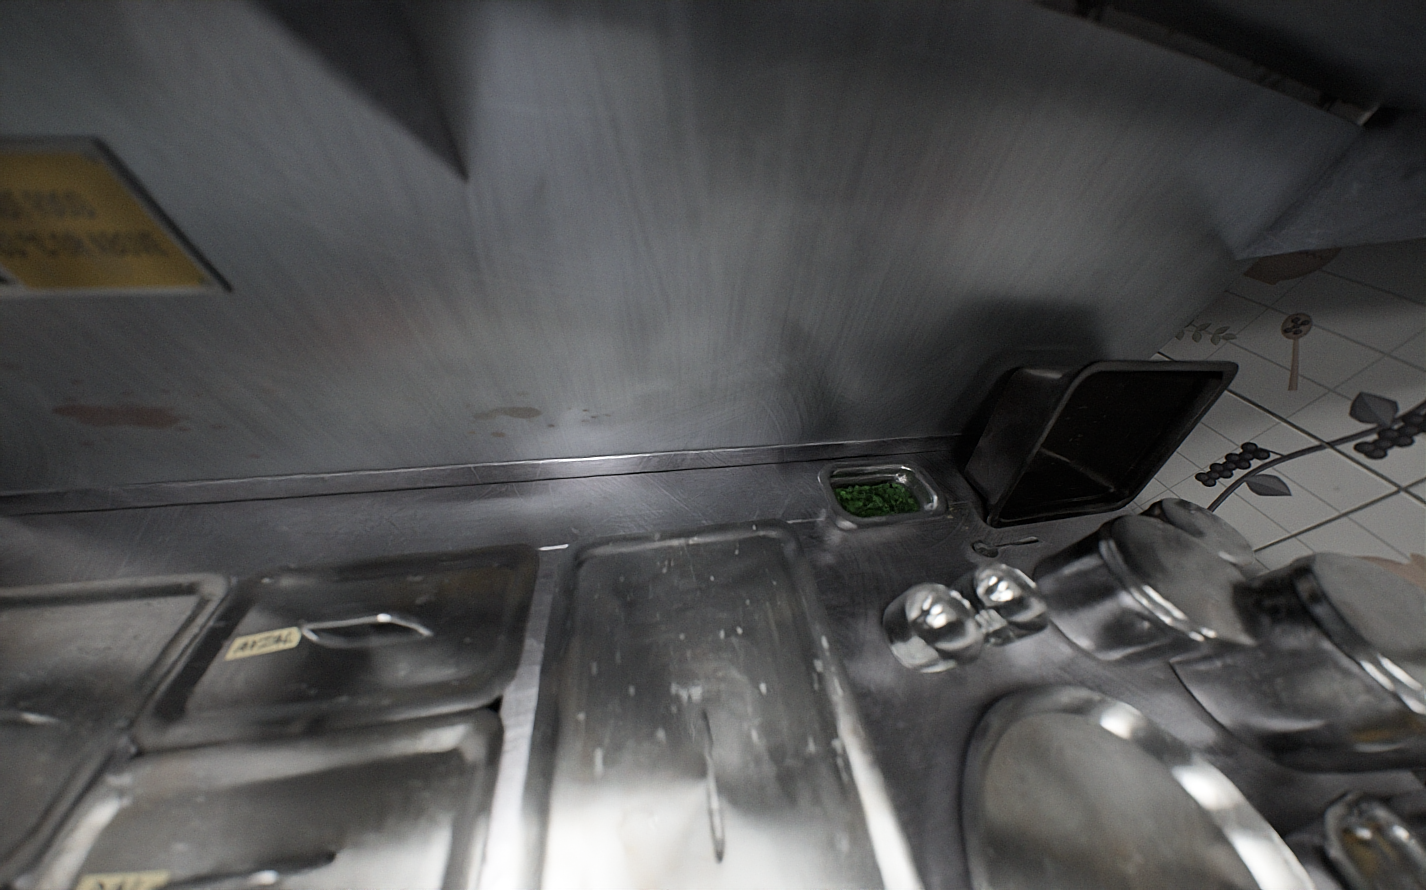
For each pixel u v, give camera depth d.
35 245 0.214
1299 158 0.333
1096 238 0.366
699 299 0.342
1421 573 0.344
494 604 0.368
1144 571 0.333
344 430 0.378
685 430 0.476
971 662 0.295
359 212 0.244
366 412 0.366
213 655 0.306
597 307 0.330
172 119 0.192
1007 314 0.424
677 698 0.329
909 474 0.500
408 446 0.411
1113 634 0.358
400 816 0.252
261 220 0.236
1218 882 0.252
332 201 0.237
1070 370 0.400
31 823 0.217
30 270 0.222
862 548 0.465
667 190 0.271
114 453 0.343
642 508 0.475
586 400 0.409
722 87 0.232
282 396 0.335
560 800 0.271
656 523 0.461
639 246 0.297
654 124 0.240
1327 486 0.407
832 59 0.230
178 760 0.252
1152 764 0.306
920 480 0.486
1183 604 0.311
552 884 0.240
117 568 0.346
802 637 0.380
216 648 0.309
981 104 0.262
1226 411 0.490
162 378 0.299
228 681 0.294
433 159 0.232
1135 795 0.289
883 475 0.508
